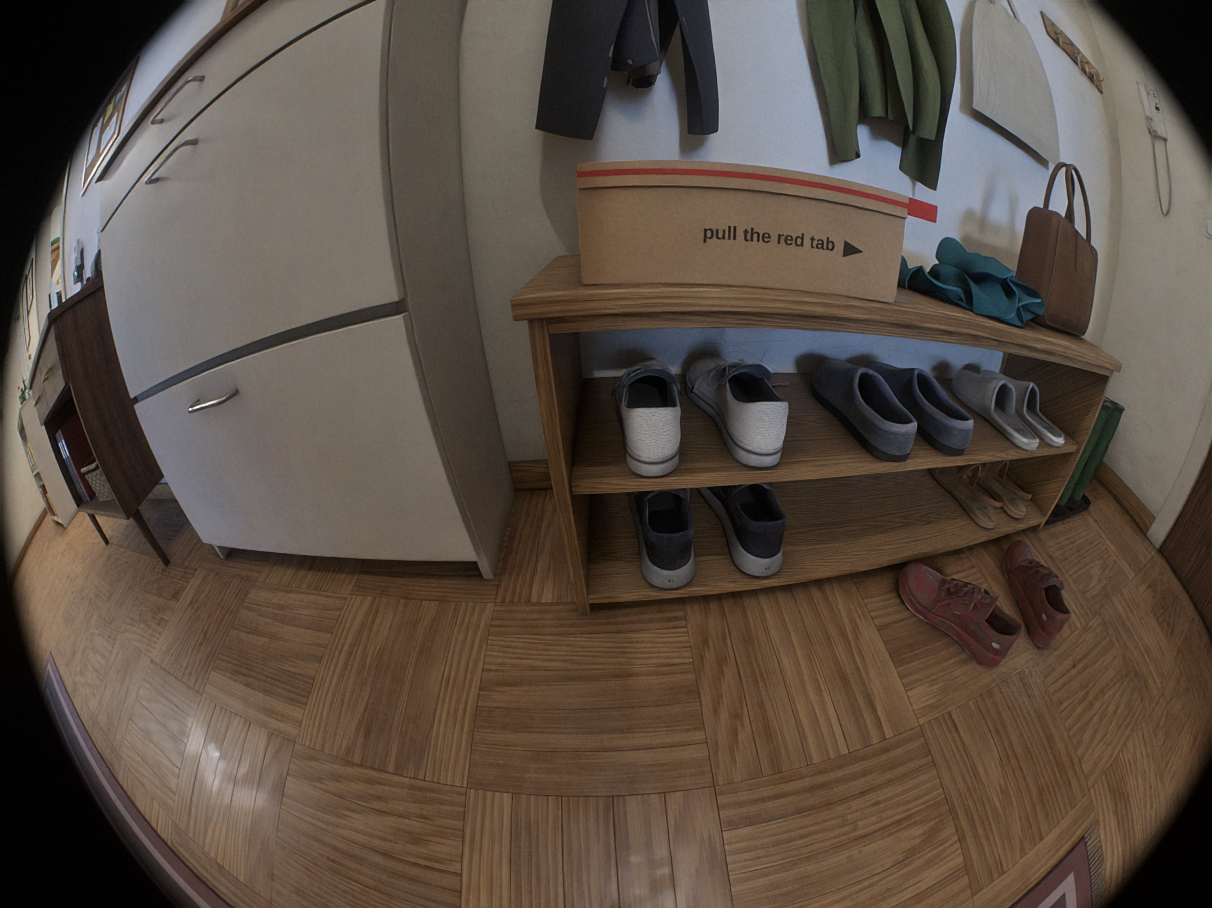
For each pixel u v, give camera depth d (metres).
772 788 0.352
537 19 0.342
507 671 0.495
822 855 0.266
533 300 0.309
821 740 0.395
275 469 0.451
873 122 0.454
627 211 0.293
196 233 0.229
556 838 0.307
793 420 0.564
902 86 0.332
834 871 0.244
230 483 0.455
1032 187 0.465
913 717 0.392
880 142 0.475
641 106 0.455
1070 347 0.350
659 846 0.303
